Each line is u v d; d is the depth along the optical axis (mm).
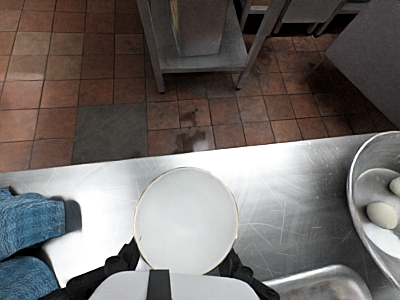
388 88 932
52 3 1357
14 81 1118
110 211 212
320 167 265
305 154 269
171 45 1060
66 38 1271
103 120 1105
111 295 95
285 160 262
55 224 180
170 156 243
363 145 231
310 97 1367
